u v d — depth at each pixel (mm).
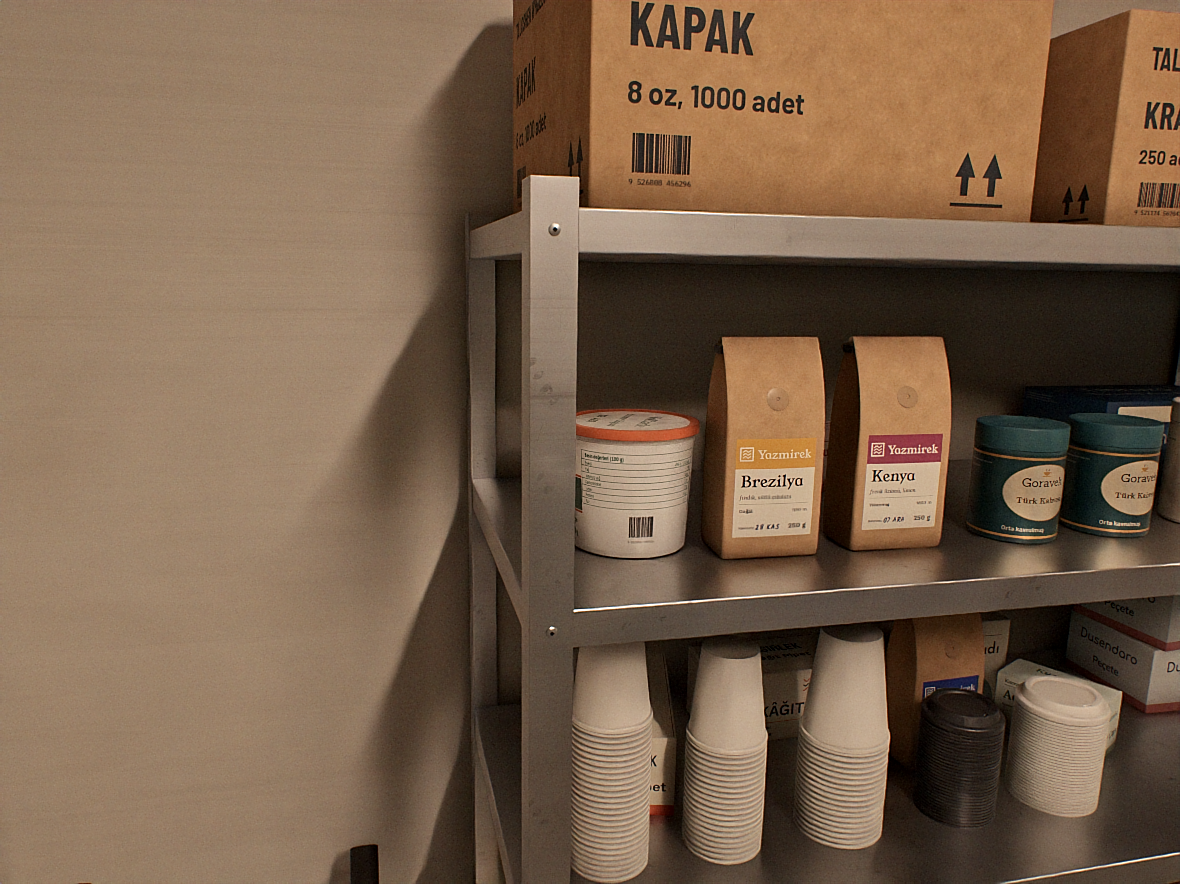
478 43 1003
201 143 956
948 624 1004
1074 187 868
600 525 789
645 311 1112
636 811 816
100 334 969
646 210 623
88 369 973
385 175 1007
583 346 1101
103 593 1023
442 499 1097
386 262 1026
